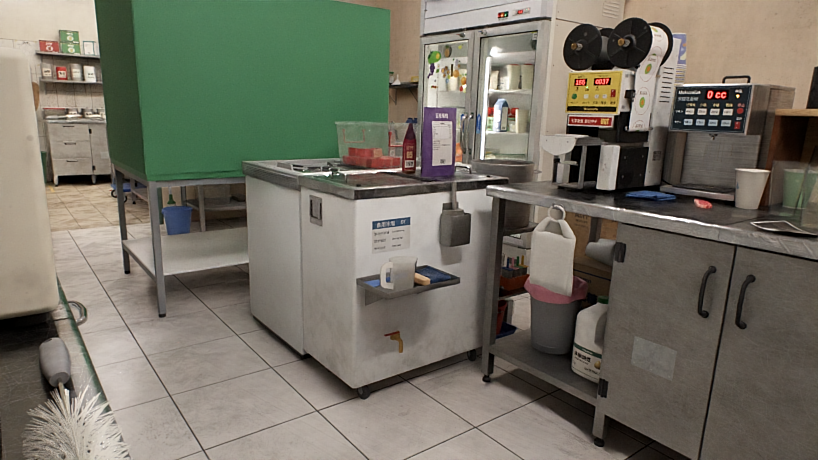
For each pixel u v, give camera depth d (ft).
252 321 9.230
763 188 5.491
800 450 4.366
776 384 4.447
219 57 8.939
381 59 10.832
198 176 9.138
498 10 11.376
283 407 6.615
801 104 9.619
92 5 24.111
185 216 14.911
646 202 5.785
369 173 7.432
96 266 12.059
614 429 6.366
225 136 9.258
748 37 10.155
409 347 6.925
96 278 11.235
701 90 5.859
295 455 5.712
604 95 6.251
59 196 20.678
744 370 4.631
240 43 9.098
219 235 12.080
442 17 12.763
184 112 8.781
